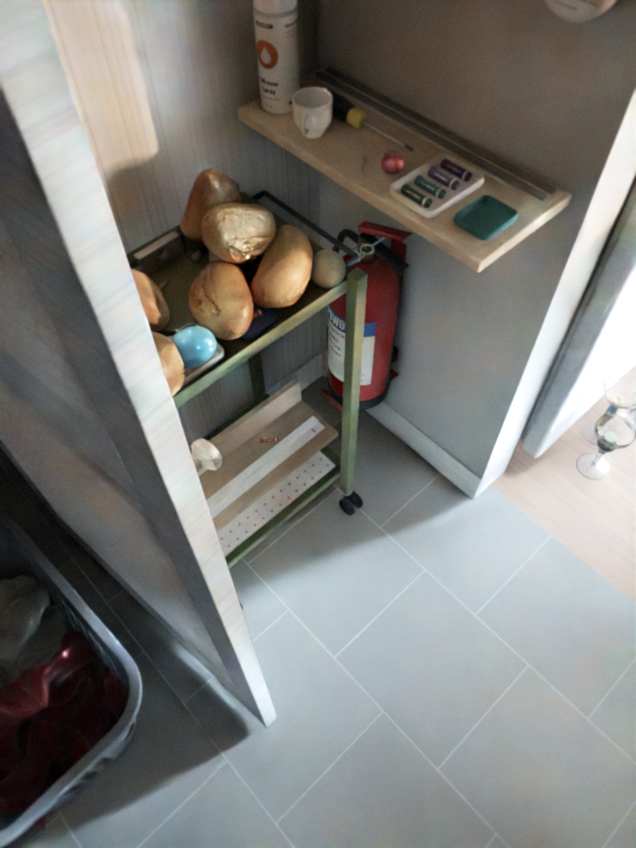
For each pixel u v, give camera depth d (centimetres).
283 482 155.0
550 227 101.8
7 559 146.9
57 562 160.9
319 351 183.3
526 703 140.8
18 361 59.8
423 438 169.4
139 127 101.5
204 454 59.3
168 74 99.4
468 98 99.3
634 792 131.1
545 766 134.0
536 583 155.7
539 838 127.1
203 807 131.0
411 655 146.9
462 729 138.2
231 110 111.6
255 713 133.2
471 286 123.0
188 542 60.3
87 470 75.3
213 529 62.5
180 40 97.3
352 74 114.4
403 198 93.5
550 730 137.8
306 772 134.2
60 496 115.9
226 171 119.2
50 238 32.4
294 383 158.4
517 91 92.5
